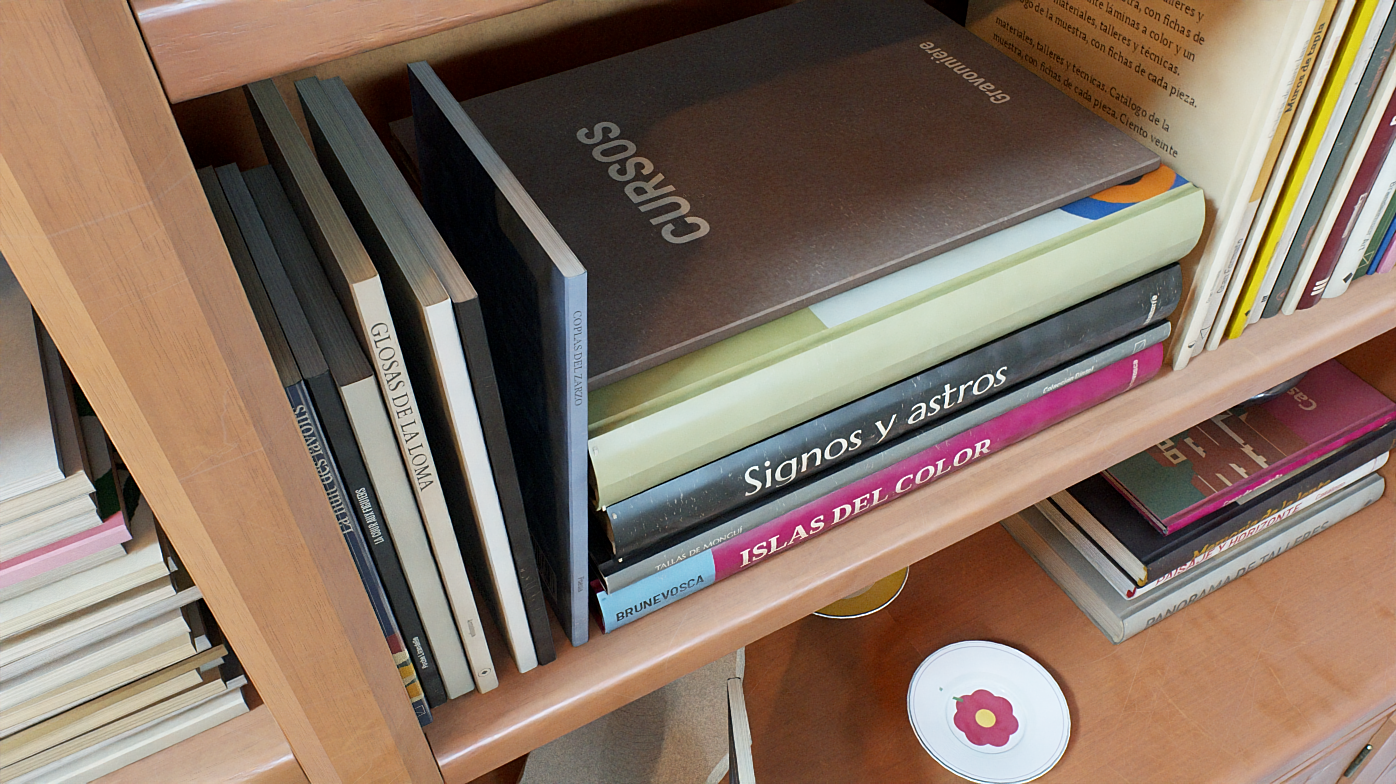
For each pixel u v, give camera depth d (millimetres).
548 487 473
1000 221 513
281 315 377
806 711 941
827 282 486
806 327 477
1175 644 974
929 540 565
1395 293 666
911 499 569
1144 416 605
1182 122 559
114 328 273
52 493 341
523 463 499
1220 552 995
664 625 522
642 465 450
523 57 725
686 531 504
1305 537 1025
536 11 709
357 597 383
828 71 609
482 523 431
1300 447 971
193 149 660
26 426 347
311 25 261
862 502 546
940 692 936
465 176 449
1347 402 1006
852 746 918
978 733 916
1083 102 614
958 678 946
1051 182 532
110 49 238
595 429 441
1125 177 538
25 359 368
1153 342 589
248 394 305
